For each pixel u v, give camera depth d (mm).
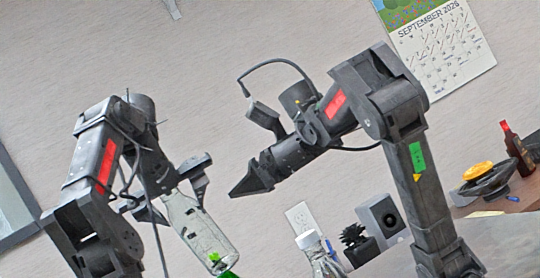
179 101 3041
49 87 2883
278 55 3174
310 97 1771
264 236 3147
